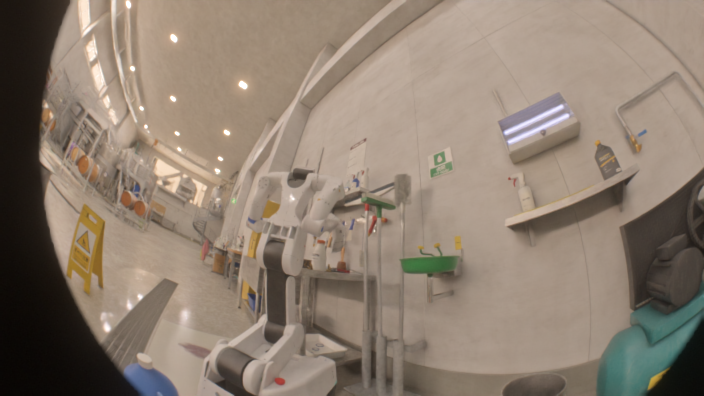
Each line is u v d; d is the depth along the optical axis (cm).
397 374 62.5
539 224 79.9
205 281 206.1
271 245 75.3
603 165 57.8
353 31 634.5
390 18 312.4
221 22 513.3
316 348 91.1
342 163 243.9
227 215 1030.5
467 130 140.2
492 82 142.0
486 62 155.3
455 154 138.3
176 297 87.4
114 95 453.9
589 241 56.8
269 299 64.7
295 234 80.6
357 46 359.1
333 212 208.5
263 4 503.0
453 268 79.6
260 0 487.7
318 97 465.7
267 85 810.5
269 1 499.1
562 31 108.0
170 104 816.2
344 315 129.8
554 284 59.4
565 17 108.5
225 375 18.8
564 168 81.7
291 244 76.6
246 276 168.8
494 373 48.4
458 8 234.1
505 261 83.0
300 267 79.6
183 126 1015.2
